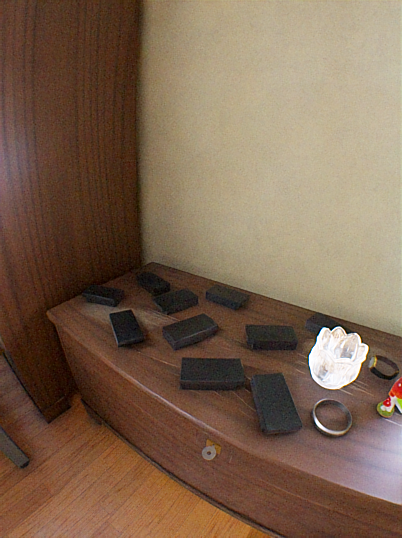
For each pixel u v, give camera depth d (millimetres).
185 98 651
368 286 532
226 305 620
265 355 453
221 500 425
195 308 614
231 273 773
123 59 607
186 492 530
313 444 269
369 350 440
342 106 431
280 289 689
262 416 304
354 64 373
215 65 560
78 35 459
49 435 651
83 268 731
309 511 265
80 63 504
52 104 492
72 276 701
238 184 660
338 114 444
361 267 531
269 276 698
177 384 387
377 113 390
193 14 519
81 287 740
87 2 427
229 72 548
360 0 293
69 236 660
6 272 517
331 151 487
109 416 609
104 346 467
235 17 467
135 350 463
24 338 591
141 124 779
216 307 619
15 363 573
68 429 689
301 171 548
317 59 415
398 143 387
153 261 967
